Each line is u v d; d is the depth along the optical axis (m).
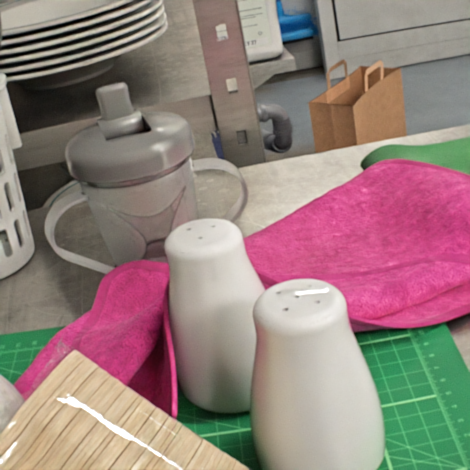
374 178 0.508
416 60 3.455
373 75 2.351
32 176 1.470
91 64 0.710
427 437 0.309
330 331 0.258
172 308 0.331
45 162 0.637
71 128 0.627
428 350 0.362
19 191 0.505
